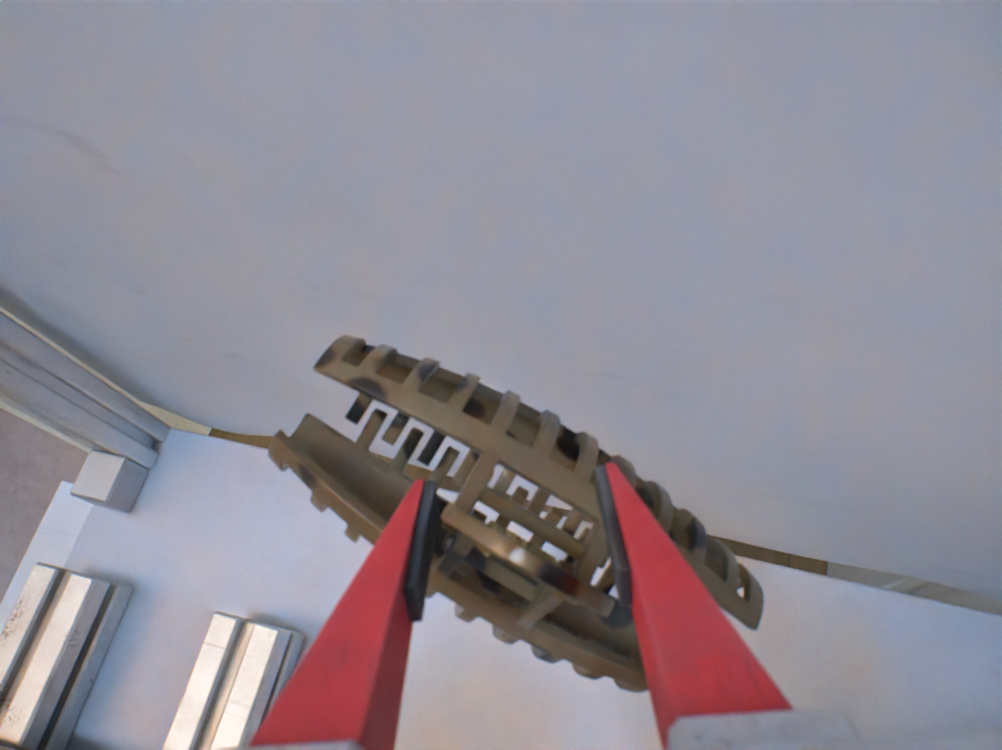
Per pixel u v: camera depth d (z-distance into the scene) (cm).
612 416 28.3
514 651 40.2
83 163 21.9
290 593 42.6
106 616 41.5
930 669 38.0
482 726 38.8
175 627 42.4
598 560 14.2
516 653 40.1
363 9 13.0
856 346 20.1
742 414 25.9
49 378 37.8
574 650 14.9
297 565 43.3
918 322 18.3
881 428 24.1
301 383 36.5
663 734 9.0
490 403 17.4
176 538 44.6
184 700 36.9
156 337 34.2
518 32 12.7
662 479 34.4
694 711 8.0
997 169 13.4
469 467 17.9
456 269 20.7
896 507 30.2
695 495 35.7
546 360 24.8
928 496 28.2
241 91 16.2
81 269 28.8
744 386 23.8
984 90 12.0
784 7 11.3
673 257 17.9
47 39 16.7
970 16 10.9
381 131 16.0
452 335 25.0
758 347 21.3
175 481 46.2
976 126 12.7
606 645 17.5
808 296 18.4
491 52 13.2
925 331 18.6
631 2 11.7
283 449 15.3
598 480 13.4
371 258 21.7
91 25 15.7
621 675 15.2
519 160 15.7
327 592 42.4
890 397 22.1
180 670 41.4
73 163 22.0
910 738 5.4
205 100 16.9
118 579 43.9
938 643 38.4
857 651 38.6
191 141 18.7
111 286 29.9
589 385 26.0
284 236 22.0
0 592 136.1
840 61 12.0
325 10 13.3
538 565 11.1
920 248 15.9
